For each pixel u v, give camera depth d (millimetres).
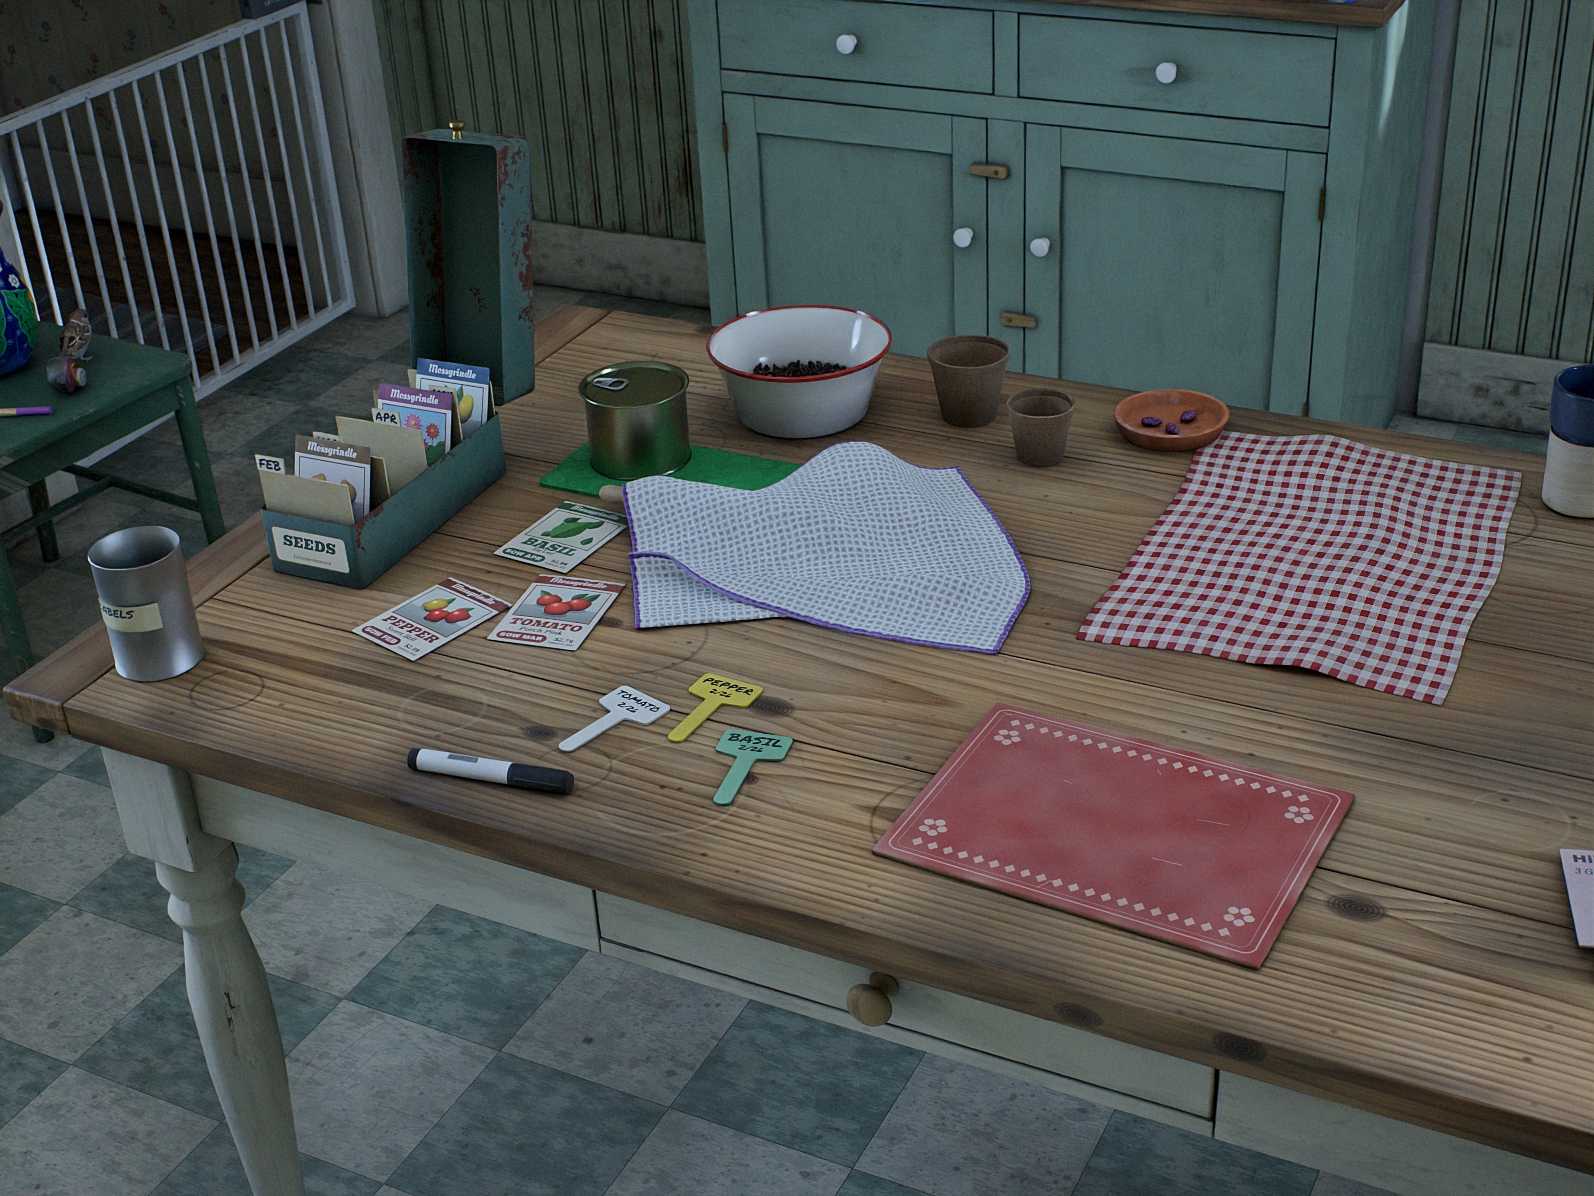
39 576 3494
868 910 1446
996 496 1965
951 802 1541
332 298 4435
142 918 2682
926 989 1500
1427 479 1947
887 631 1760
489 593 1855
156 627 1731
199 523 3631
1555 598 1756
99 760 3004
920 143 3420
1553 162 3434
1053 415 2032
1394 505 1901
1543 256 3516
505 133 4382
